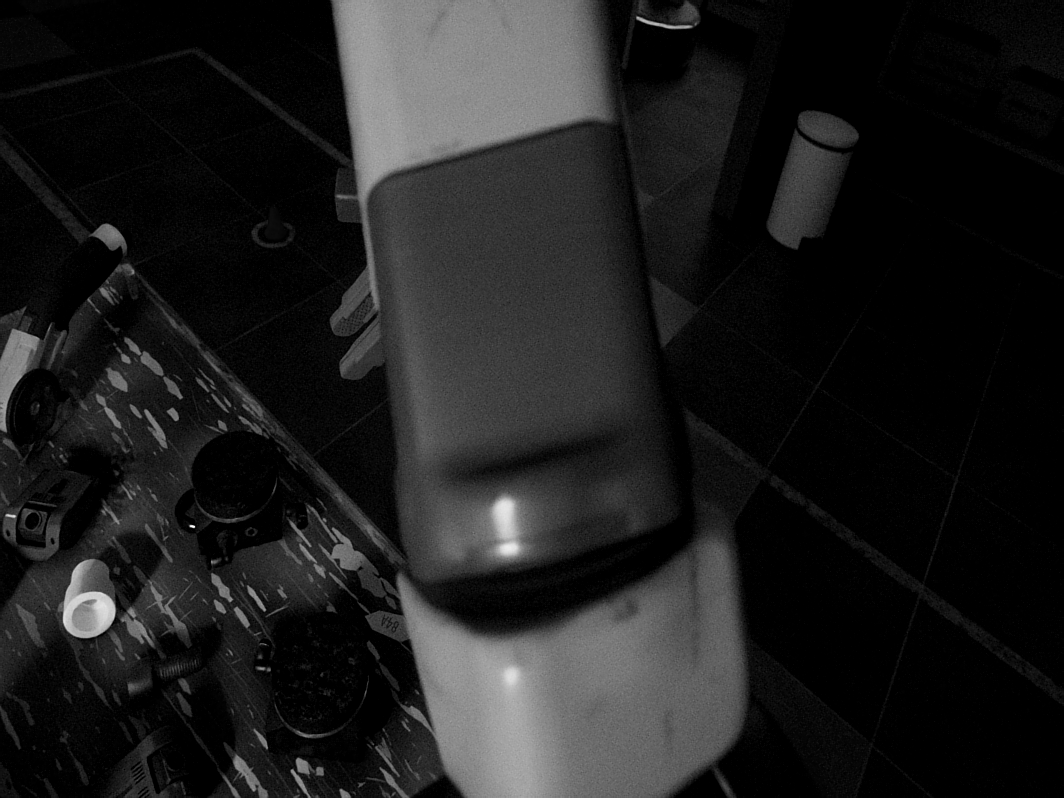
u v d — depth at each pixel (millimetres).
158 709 653
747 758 206
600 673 168
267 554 777
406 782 643
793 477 2183
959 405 2557
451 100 178
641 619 172
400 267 178
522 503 166
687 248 3003
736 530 2007
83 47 3399
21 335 791
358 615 745
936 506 2194
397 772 648
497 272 176
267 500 765
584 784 168
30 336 791
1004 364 2780
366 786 636
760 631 1796
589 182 176
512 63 177
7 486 784
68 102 3032
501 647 161
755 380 2475
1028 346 2896
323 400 2099
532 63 177
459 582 178
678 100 4101
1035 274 3329
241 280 2413
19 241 2372
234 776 625
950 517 2171
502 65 177
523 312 176
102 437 848
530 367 175
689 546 184
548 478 165
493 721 166
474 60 178
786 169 3037
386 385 2181
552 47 177
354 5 181
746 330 2668
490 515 168
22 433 789
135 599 720
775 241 3137
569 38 177
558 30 177
